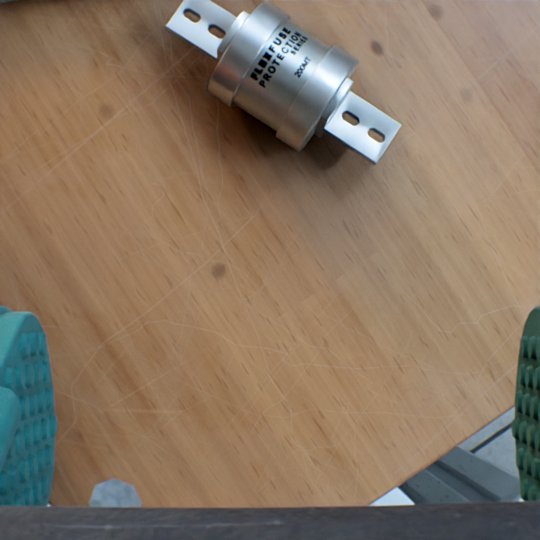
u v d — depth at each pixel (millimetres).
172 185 300
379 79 304
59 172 299
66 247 298
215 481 296
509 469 1168
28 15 302
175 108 301
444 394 299
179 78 302
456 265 301
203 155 301
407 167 302
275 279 299
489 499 538
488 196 303
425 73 304
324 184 301
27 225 298
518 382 142
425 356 300
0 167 299
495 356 300
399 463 298
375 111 286
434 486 611
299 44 277
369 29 304
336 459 297
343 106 286
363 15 305
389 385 299
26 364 132
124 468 295
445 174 303
